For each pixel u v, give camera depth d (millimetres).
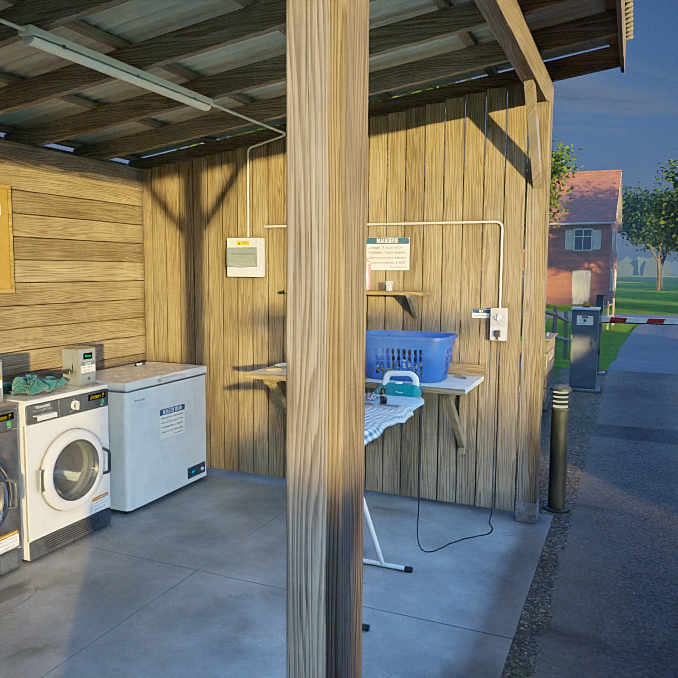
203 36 3029
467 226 4190
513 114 4023
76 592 3249
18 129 4370
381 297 4454
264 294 4800
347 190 1235
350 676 1363
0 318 4037
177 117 4558
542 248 4024
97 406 3944
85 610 3079
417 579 3412
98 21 2998
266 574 3456
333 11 1200
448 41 3729
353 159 1254
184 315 5089
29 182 4185
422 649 2782
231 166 4817
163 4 2925
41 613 3049
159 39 3123
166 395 4512
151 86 3265
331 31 1204
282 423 4834
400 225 4359
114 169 4912
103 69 2978
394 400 3499
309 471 1299
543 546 3841
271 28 2901
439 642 2836
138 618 3012
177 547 3782
